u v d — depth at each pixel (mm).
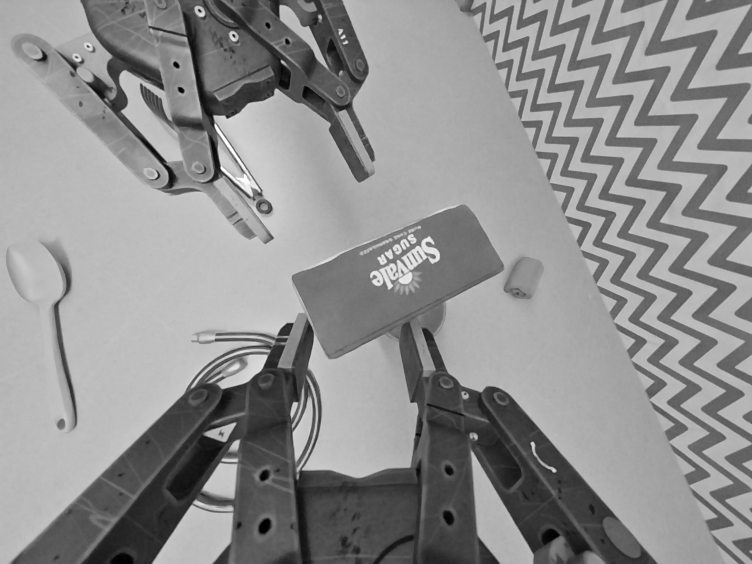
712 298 436
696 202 423
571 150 575
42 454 312
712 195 405
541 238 596
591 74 504
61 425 317
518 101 658
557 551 56
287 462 55
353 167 155
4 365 321
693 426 507
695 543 517
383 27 620
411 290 97
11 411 314
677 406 522
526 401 493
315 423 381
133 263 380
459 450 61
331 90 127
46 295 342
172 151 430
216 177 119
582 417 516
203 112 108
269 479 52
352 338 92
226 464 355
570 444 496
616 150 501
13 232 353
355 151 140
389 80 587
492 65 691
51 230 364
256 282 418
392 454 412
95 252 371
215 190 120
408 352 110
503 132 644
